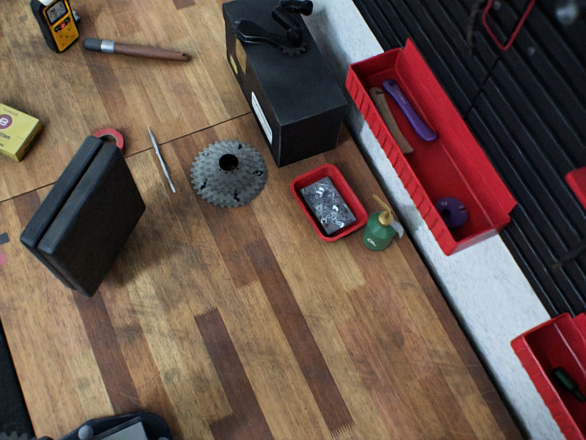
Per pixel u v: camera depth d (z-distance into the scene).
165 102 1.222
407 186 0.840
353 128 1.259
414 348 1.064
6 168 1.144
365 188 1.178
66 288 1.064
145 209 1.131
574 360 0.771
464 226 0.832
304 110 1.059
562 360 0.770
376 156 1.202
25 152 1.153
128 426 0.898
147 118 1.205
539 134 0.684
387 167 1.173
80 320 1.044
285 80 1.080
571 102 0.620
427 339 1.072
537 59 0.642
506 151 0.762
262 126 1.178
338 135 1.163
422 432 1.011
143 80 1.238
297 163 1.189
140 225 1.118
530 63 0.664
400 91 0.899
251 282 1.090
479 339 1.086
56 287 1.063
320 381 1.032
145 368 1.021
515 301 0.928
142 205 1.058
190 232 1.119
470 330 1.106
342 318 1.076
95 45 1.238
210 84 1.246
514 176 0.756
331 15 1.153
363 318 1.079
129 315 1.053
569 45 0.599
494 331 1.024
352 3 1.054
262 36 1.094
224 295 1.078
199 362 1.030
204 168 1.149
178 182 1.156
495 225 0.790
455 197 0.848
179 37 1.285
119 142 1.159
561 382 0.747
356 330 1.069
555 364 0.767
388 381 1.039
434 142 0.881
